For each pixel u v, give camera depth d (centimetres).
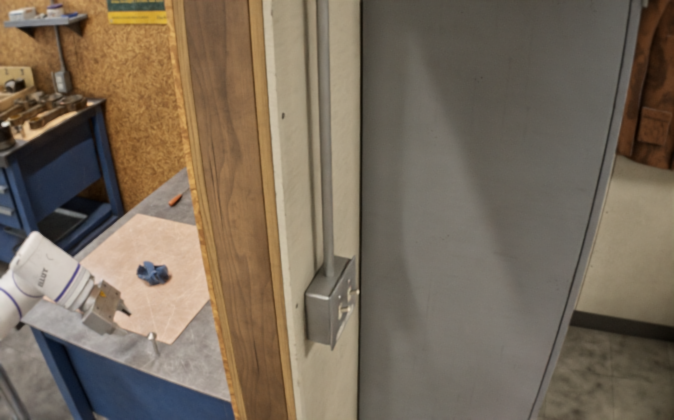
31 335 246.9
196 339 124.1
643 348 232.8
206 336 125.1
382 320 120.4
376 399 134.6
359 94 95.9
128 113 281.4
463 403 125.0
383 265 112.7
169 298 136.6
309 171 78.6
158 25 248.1
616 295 233.9
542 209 94.3
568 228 94.2
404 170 100.3
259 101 65.2
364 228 109.8
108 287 115.3
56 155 262.6
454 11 83.0
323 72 70.4
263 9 59.1
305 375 92.1
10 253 271.6
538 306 104.5
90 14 258.3
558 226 94.7
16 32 282.5
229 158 70.9
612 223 218.4
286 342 85.0
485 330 111.9
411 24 86.5
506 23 81.1
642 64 173.9
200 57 64.8
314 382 98.0
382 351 125.2
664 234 211.5
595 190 90.1
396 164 100.3
